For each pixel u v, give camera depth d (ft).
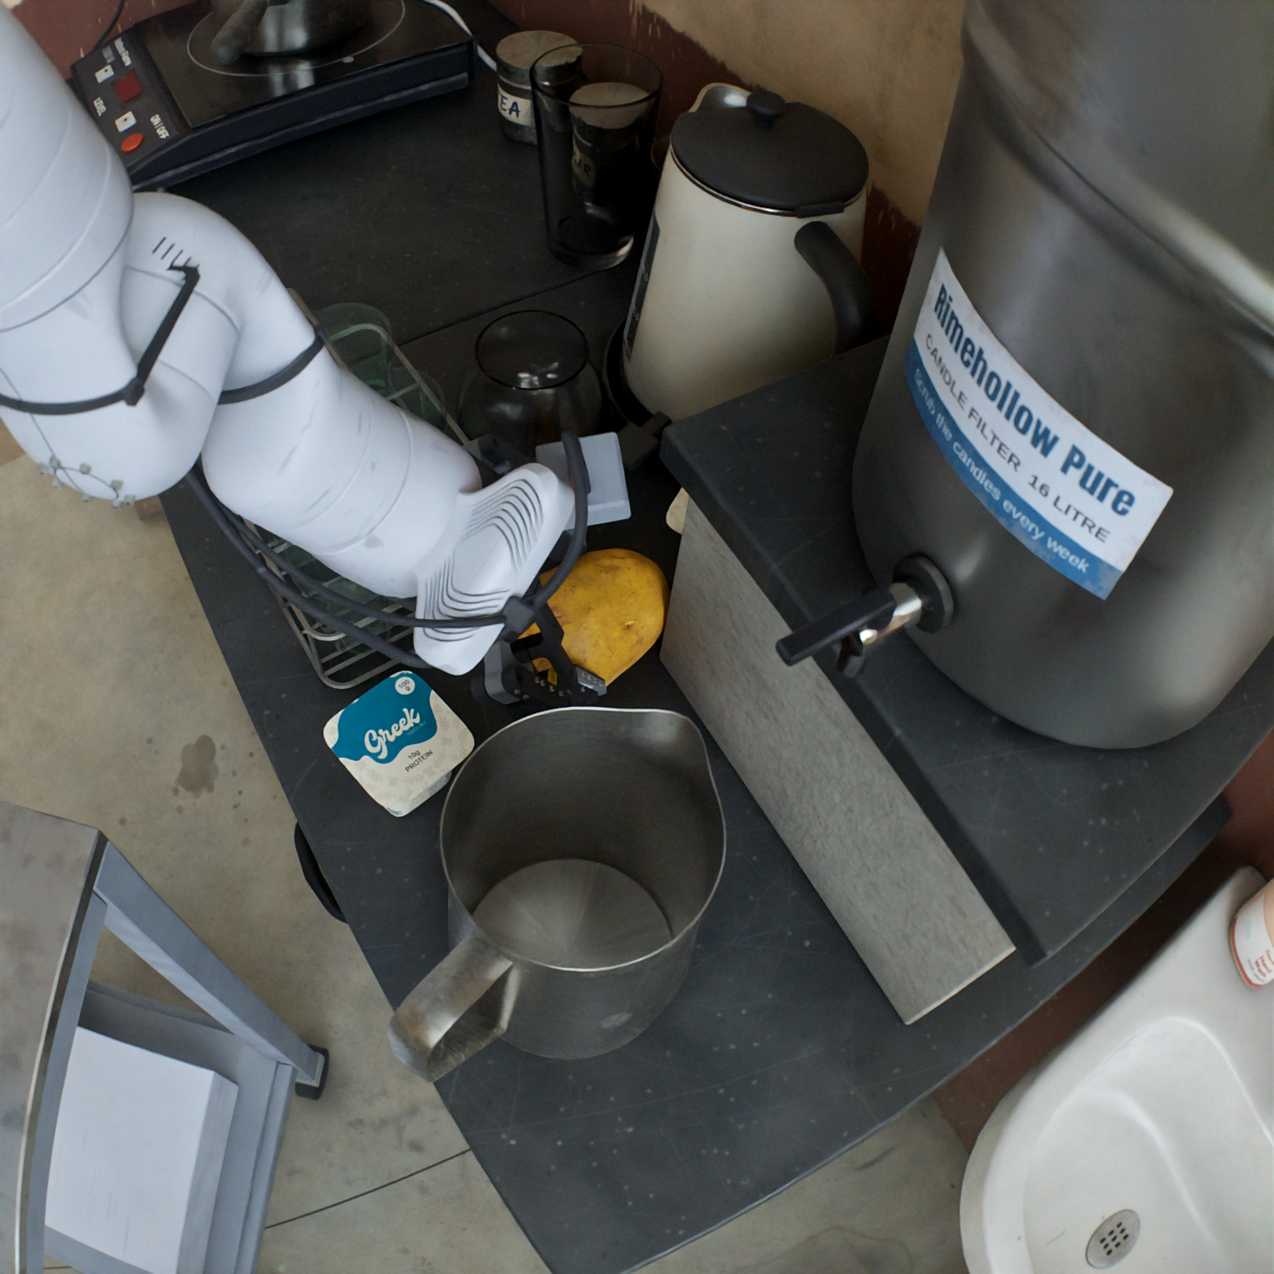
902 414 1.318
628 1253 1.556
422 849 1.990
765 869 1.960
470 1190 3.855
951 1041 1.750
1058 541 1.108
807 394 1.717
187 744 4.972
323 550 1.483
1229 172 0.670
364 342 2.705
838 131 2.031
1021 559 1.172
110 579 5.483
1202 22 0.576
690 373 2.266
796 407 1.702
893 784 1.525
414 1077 4.135
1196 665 1.144
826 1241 3.641
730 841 1.993
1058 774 1.346
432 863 1.975
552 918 1.910
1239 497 0.905
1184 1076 1.760
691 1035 1.789
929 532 1.308
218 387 1.211
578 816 1.828
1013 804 1.326
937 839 1.461
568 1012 1.463
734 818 2.018
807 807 1.828
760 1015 1.805
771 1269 3.584
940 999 1.612
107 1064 3.145
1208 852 2.082
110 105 3.139
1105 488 1.014
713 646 1.932
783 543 1.558
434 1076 1.457
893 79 2.166
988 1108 3.537
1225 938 1.782
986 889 1.305
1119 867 1.263
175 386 1.131
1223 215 0.708
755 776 1.985
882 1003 1.804
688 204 2.017
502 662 1.732
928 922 1.567
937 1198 3.697
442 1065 1.489
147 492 1.191
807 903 1.920
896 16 2.044
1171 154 0.720
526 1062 1.767
